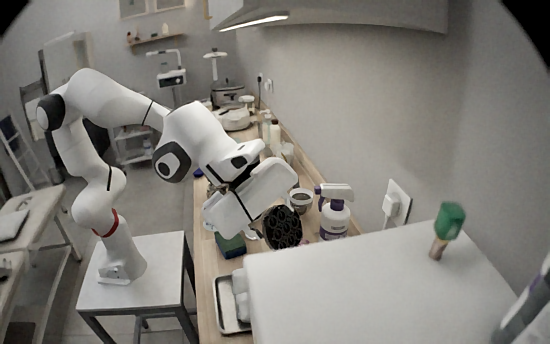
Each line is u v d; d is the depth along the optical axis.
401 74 0.467
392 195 0.571
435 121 0.412
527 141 0.231
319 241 0.735
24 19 1.803
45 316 1.306
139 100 0.581
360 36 0.564
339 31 0.653
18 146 2.660
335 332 0.243
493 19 0.210
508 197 0.283
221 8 0.532
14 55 2.032
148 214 2.461
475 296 0.252
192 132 0.505
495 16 0.204
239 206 0.583
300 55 0.993
